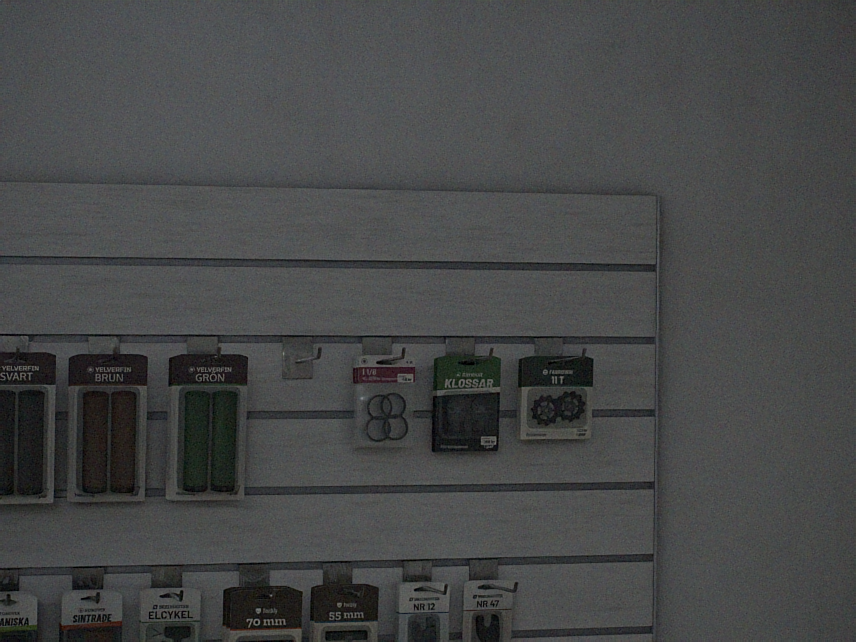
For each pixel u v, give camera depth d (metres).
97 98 2.685
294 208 2.729
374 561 2.769
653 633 2.853
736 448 2.902
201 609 2.704
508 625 2.783
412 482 2.771
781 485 2.919
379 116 2.775
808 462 2.928
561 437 2.781
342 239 2.745
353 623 2.692
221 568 2.720
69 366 2.626
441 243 2.777
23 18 2.661
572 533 2.825
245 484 2.717
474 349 2.788
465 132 2.803
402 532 2.768
